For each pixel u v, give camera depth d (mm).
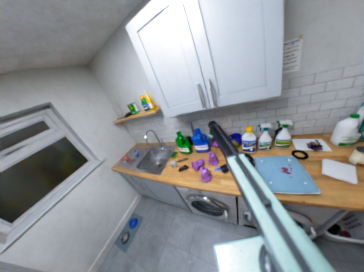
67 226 964
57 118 1122
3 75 710
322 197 447
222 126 1077
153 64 676
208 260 920
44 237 807
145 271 984
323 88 598
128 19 833
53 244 846
